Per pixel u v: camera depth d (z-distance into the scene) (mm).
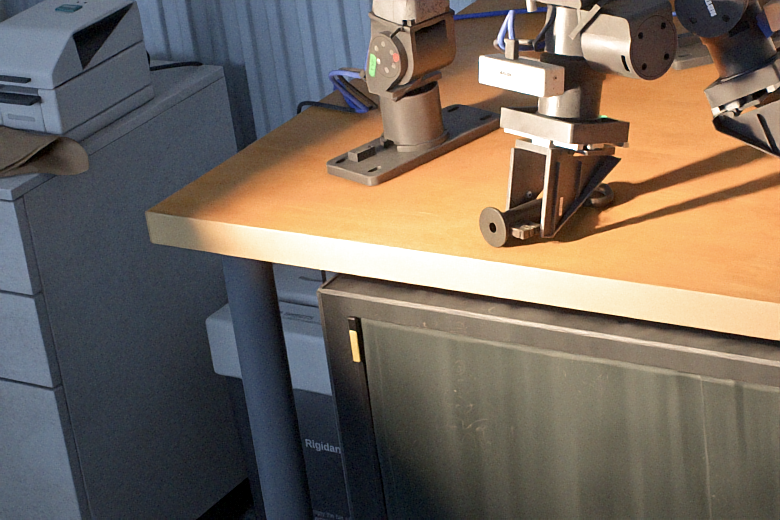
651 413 2061
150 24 3030
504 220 1996
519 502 2179
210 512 3125
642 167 2142
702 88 2313
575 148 1973
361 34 2838
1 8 3406
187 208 2196
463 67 2467
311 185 2209
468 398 2172
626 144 2007
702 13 1942
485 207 2103
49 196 2657
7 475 2830
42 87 2669
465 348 2153
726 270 1911
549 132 1987
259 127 2990
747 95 2011
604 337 2058
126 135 2762
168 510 2930
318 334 2763
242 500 3144
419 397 2211
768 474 2014
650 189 2091
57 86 2674
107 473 2815
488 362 2144
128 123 2763
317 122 2369
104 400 2791
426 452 2229
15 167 2650
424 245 2041
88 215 2721
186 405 2934
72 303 2717
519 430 2151
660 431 2064
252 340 2256
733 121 2017
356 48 2852
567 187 2008
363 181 2191
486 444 2180
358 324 2217
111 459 2818
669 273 1920
